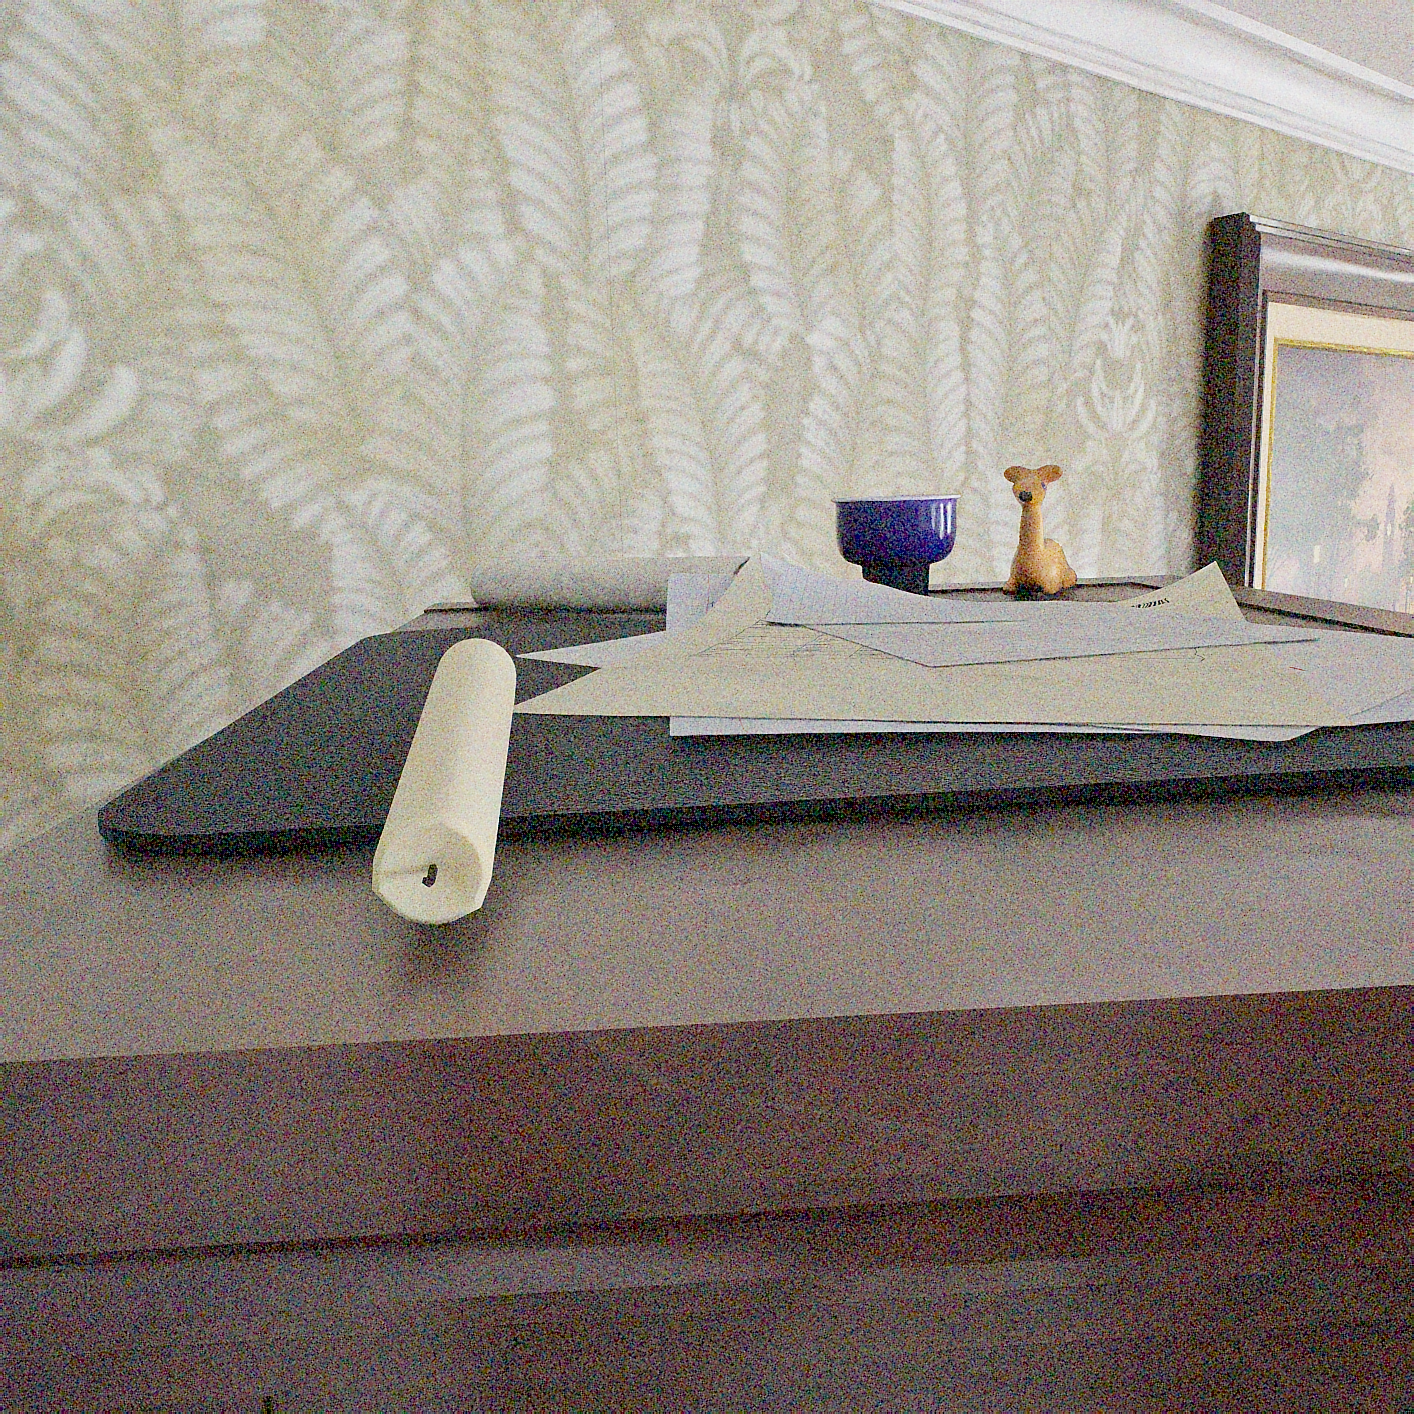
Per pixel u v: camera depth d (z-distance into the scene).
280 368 0.731
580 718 0.326
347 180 0.742
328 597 0.767
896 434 1.075
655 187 0.884
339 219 0.742
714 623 0.505
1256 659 0.375
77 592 0.676
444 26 0.769
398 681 0.402
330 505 0.760
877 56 1.006
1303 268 1.416
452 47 0.774
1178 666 0.367
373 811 0.236
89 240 0.659
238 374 0.716
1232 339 1.345
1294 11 1.212
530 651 0.466
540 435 0.849
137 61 0.663
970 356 1.124
